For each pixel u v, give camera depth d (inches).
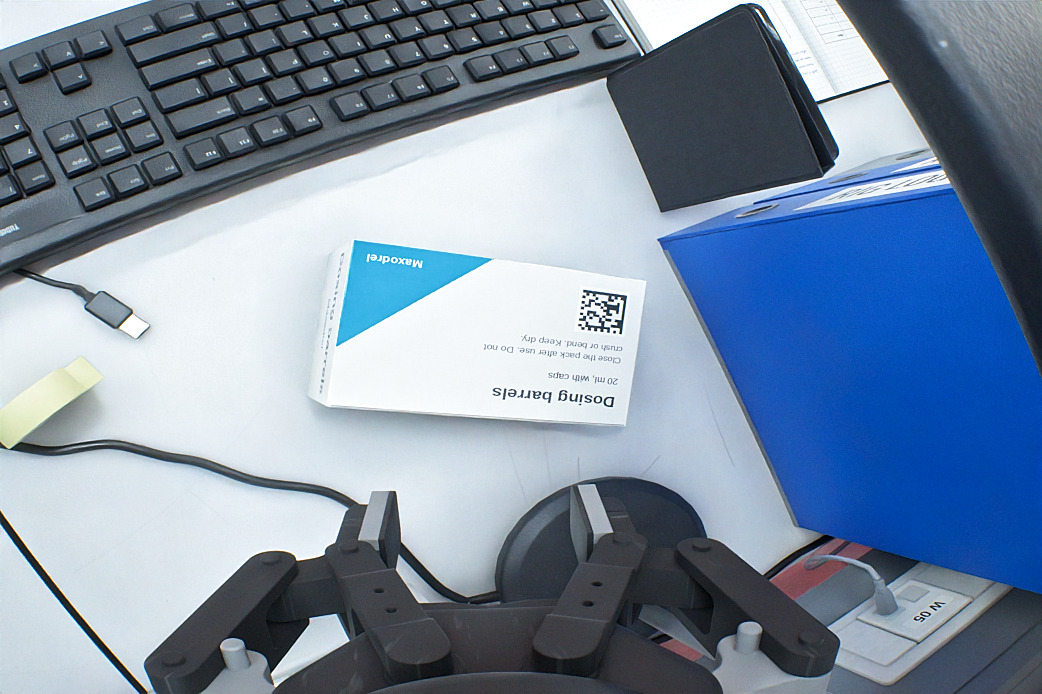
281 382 17.20
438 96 17.41
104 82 14.88
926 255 13.32
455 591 18.83
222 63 15.58
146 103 15.19
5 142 14.01
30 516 15.18
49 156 14.47
